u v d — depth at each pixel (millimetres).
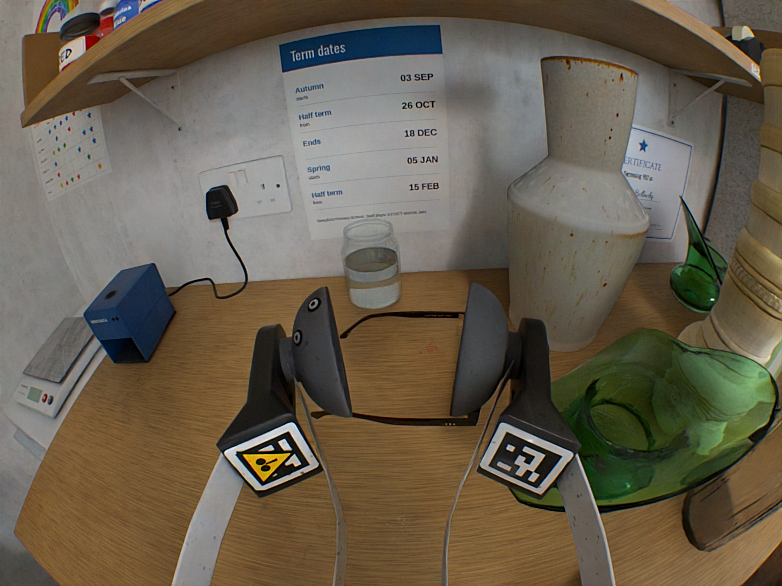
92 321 287
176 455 233
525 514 182
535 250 272
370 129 386
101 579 96
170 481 207
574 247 238
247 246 485
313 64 334
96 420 250
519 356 80
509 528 175
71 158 363
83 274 518
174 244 481
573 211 230
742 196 291
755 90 141
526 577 138
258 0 176
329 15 263
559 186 243
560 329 299
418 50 324
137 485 195
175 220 455
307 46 319
